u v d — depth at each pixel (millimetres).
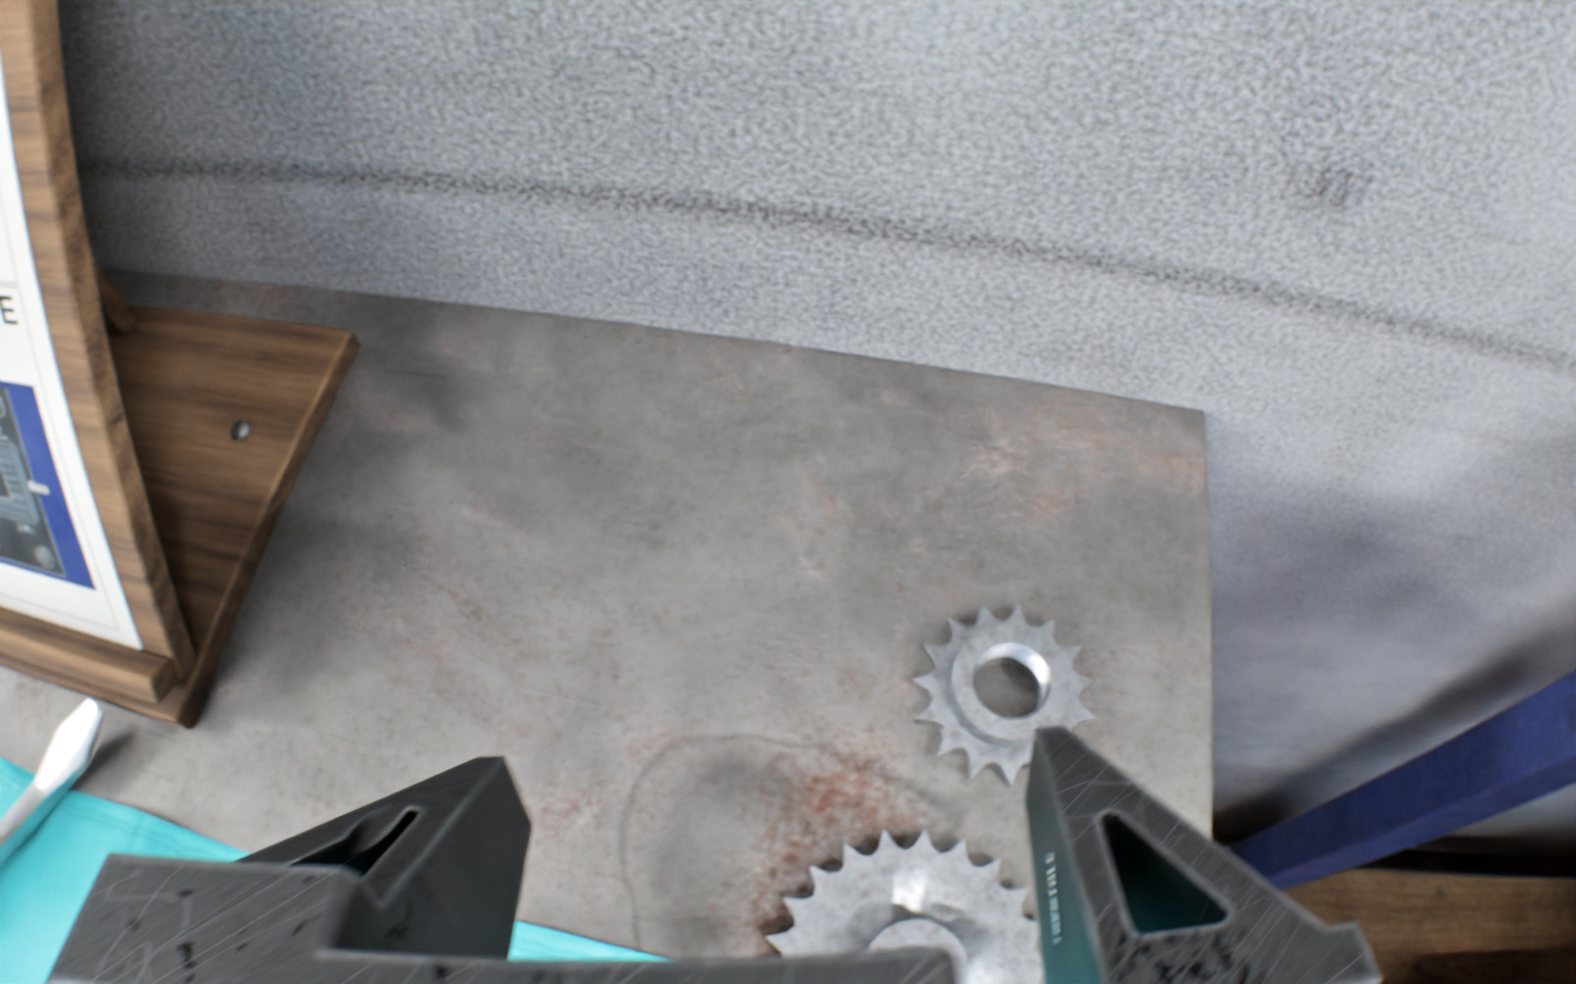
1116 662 342
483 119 323
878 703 334
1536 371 335
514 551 359
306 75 312
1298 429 399
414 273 406
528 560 357
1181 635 348
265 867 82
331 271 413
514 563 357
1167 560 364
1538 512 415
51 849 289
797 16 272
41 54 201
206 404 376
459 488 372
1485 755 490
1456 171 268
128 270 433
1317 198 292
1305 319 342
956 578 358
